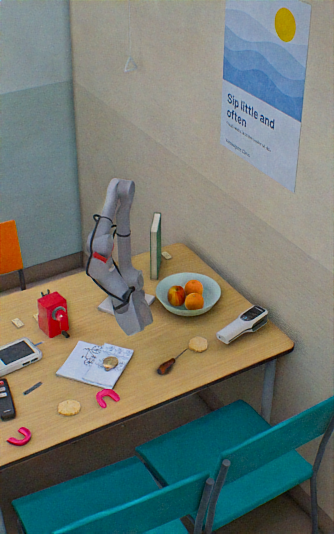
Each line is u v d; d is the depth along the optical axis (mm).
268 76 2364
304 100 2251
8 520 2846
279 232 2559
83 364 2490
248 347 2599
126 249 2620
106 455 3148
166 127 3024
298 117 2296
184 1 2650
